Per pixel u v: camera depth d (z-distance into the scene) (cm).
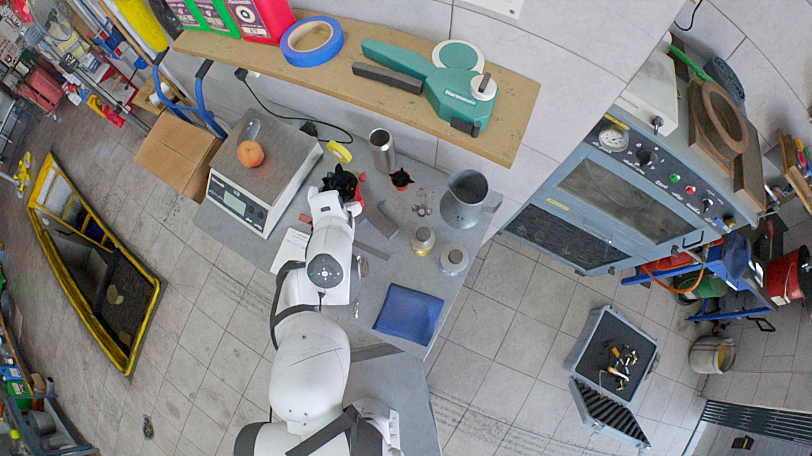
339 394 38.8
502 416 150.0
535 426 146.1
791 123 43.4
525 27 39.2
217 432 155.8
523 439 144.6
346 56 51.5
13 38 196.4
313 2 53.9
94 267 297.6
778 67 36.3
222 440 154.2
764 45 36.6
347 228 68.3
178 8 50.4
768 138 59.0
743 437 100.3
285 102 107.2
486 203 95.3
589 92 43.1
